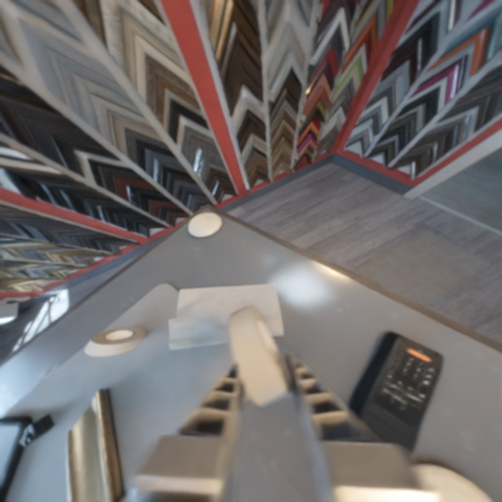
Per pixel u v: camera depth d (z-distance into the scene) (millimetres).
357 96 980
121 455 201
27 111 448
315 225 1236
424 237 1044
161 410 215
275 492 170
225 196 1234
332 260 1086
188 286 299
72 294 1320
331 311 240
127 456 200
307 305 250
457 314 840
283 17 529
